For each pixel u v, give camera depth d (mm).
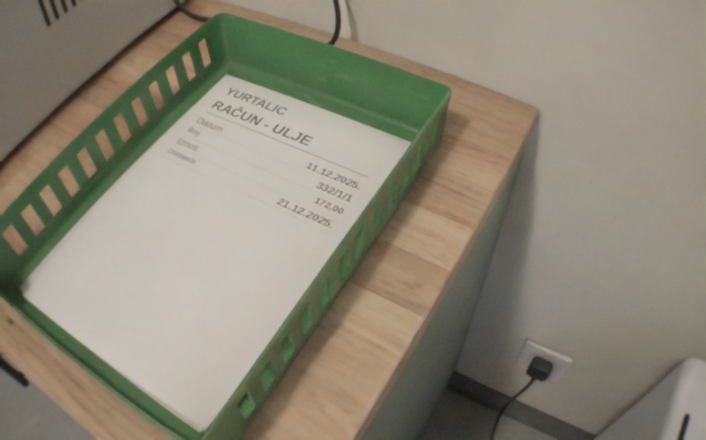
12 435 1084
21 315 410
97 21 558
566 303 783
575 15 473
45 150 534
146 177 497
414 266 456
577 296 759
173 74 597
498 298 861
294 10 644
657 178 551
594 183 604
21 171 517
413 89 505
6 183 508
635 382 835
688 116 480
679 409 537
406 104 522
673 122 494
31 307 423
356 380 401
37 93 524
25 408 1127
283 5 646
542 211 679
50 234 461
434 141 503
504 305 867
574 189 626
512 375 1020
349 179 495
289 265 445
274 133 528
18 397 1142
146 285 432
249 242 457
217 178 496
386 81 514
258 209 476
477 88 581
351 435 377
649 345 751
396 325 426
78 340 408
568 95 541
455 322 699
